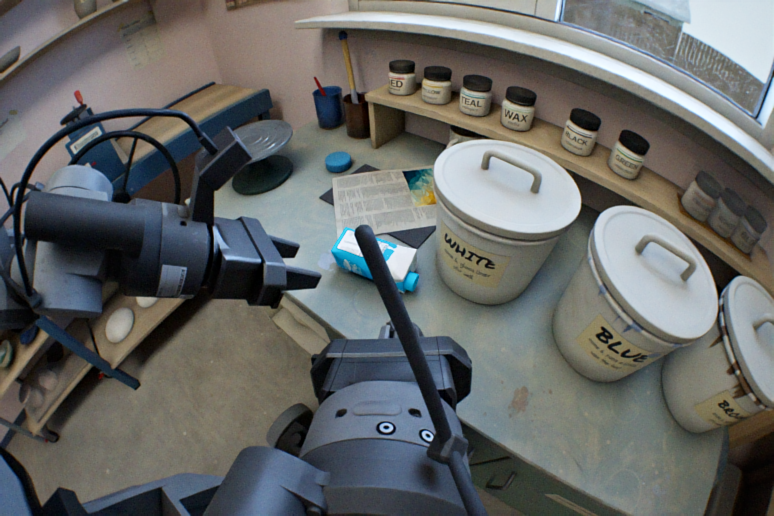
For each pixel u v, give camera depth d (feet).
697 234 1.209
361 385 0.489
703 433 0.953
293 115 3.921
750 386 0.584
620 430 1.110
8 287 0.611
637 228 1.104
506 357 1.437
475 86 1.785
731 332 0.735
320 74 3.088
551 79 1.728
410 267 1.617
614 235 1.082
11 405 2.645
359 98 2.751
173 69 3.665
